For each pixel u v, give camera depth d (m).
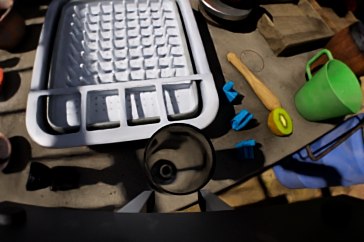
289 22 0.519
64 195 0.298
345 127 0.747
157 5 0.415
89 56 0.343
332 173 0.799
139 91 0.334
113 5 0.365
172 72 0.330
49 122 0.270
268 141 0.387
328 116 0.362
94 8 0.389
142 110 0.325
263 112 0.408
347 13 0.602
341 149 0.733
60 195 0.296
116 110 0.318
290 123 0.372
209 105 0.306
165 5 0.419
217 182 0.345
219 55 0.439
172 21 0.403
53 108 0.293
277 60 0.466
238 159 0.354
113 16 0.363
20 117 0.325
